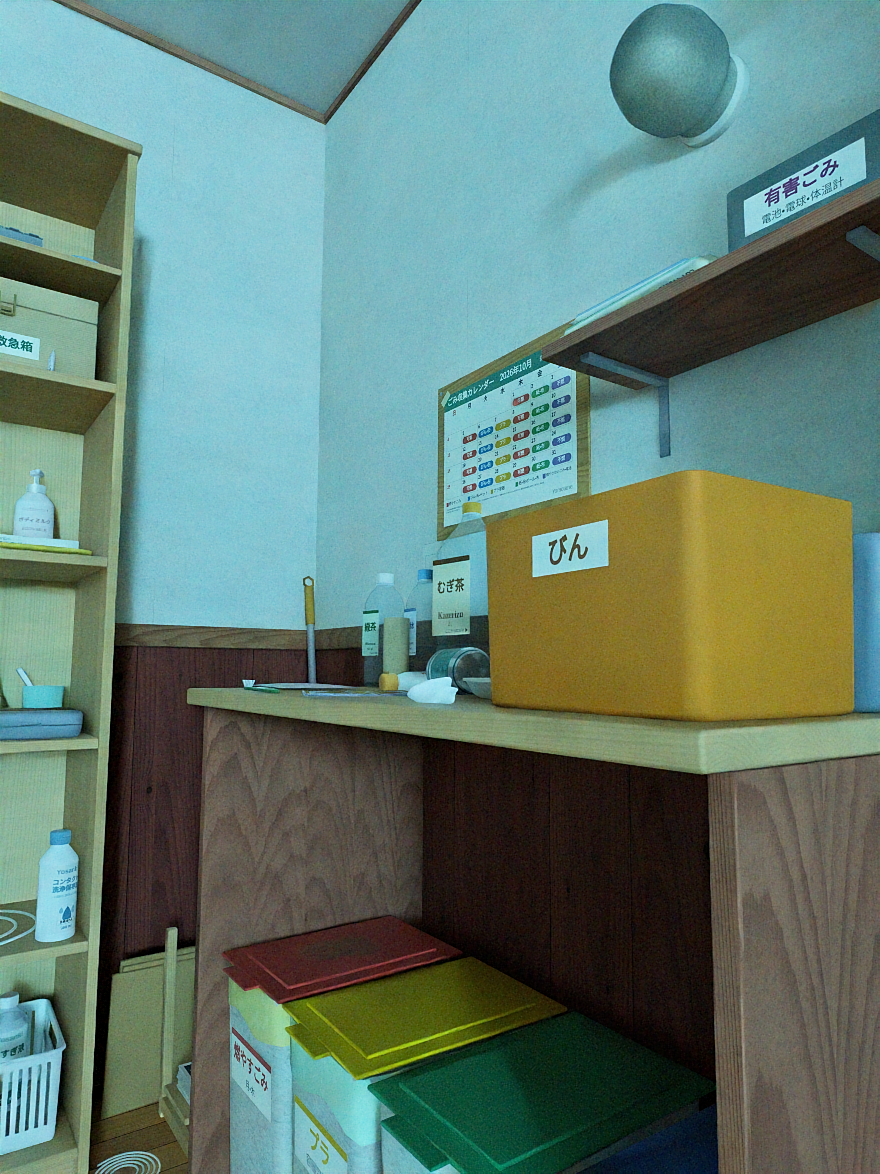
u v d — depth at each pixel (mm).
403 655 1176
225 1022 1227
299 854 1321
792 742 489
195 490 1794
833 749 517
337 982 1100
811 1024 477
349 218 1920
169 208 1810
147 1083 1550
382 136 1801
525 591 655
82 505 1597
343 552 1834
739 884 447
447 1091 809
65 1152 1246
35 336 1363
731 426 971
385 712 728
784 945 467
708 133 1010
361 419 1800
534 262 1312
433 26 1639
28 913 1414
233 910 1248
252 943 1262
